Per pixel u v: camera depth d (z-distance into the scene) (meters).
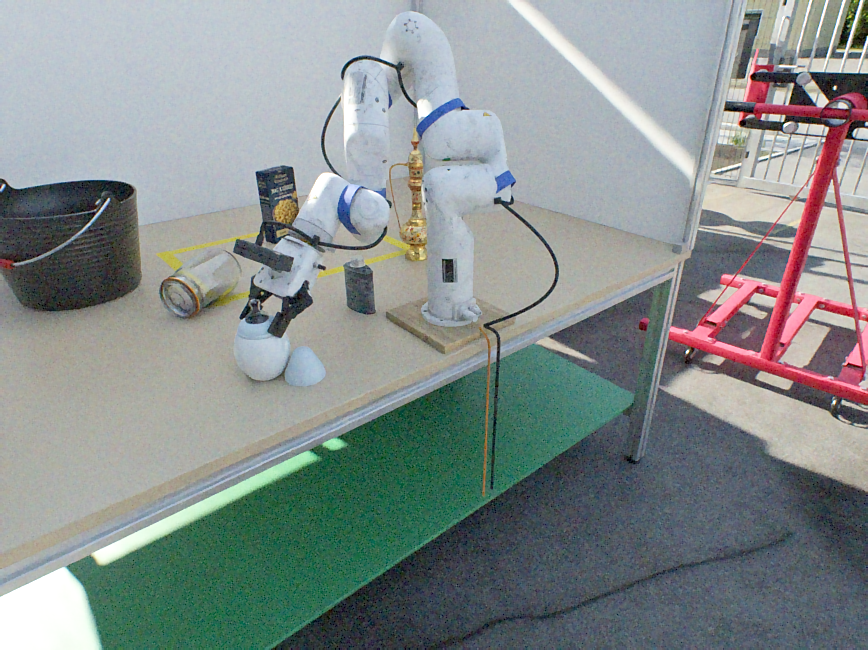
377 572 1.272
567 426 1.738
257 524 1.397
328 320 1.213
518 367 2.044
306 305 0.954
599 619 1.422
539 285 1.376
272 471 1.565
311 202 0.993
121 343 1.126
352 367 1.042
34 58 1.508
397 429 1.727
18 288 1.228
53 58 1.533
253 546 1.338
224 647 1.121
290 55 1.931
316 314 1.239
